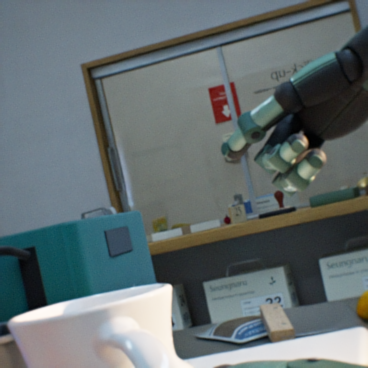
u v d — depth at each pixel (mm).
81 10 2908
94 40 2899
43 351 378
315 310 1169
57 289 1077
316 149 497
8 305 1093
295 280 2747
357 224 2694
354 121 533
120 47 2876
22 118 2970
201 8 2805
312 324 1096
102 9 2890
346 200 2397
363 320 1111
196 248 2826
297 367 200
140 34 2858
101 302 443
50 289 1079
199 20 2807
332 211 2376
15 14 2969
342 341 789
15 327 385
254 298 2530
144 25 2854
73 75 2920
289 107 518
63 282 1075
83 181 2919
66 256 1073
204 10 2802
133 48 2865
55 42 2934
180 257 2840
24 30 2962
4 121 2987
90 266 1092
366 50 507
